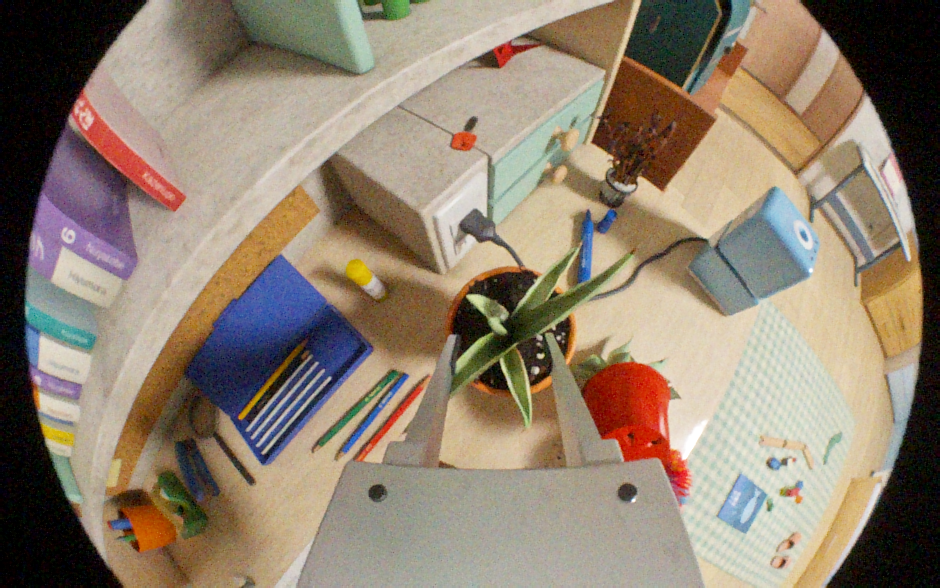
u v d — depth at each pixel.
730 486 0.886
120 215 0.100
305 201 0.341
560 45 0.320
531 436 0.333
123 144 0.062
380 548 0.065
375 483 0.085
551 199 0.419
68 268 0.059
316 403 0.345
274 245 0.344
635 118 0.416
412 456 0.104
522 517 0.073
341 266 0.400
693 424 0.325
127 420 0.240
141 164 0.076
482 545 0.066
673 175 0.449
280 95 0.125
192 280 0.105
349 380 0.357
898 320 0.669
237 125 0.121
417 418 0.128
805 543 0.692
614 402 0.234
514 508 0.076
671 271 0.383
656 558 0.055
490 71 0.308
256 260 0.333
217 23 0.118
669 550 0.056
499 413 0.342
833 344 1.010
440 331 0.371
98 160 0.087
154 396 0.279
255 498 0.312
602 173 0.431
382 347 0.367
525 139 0.290
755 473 0.886
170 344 0.274
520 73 0.306
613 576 0.054
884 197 0.535
